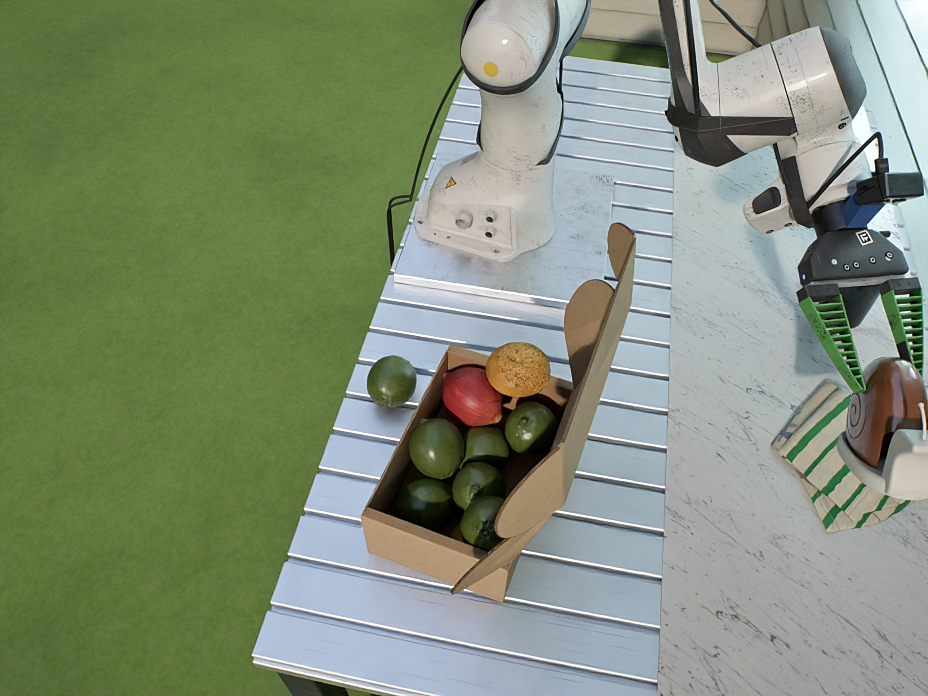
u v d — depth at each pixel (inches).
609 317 24.33
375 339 40.65
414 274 42.91
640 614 31.36
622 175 50.07
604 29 118.79
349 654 30.12
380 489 31.44
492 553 23.85
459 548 29.32
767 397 38.55
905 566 32.73
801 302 28.75
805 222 30.15
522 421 33.05
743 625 31.02
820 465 35.46
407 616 31.16
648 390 38.80
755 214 30.90
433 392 35.28
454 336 40.88
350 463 35.76
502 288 42.33
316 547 33.03
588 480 35.93
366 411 37.67
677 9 26.99
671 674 29.73
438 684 29.44
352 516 34.01
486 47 32.27
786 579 32.32
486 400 33.77
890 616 31.28
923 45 56.93
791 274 44.32
